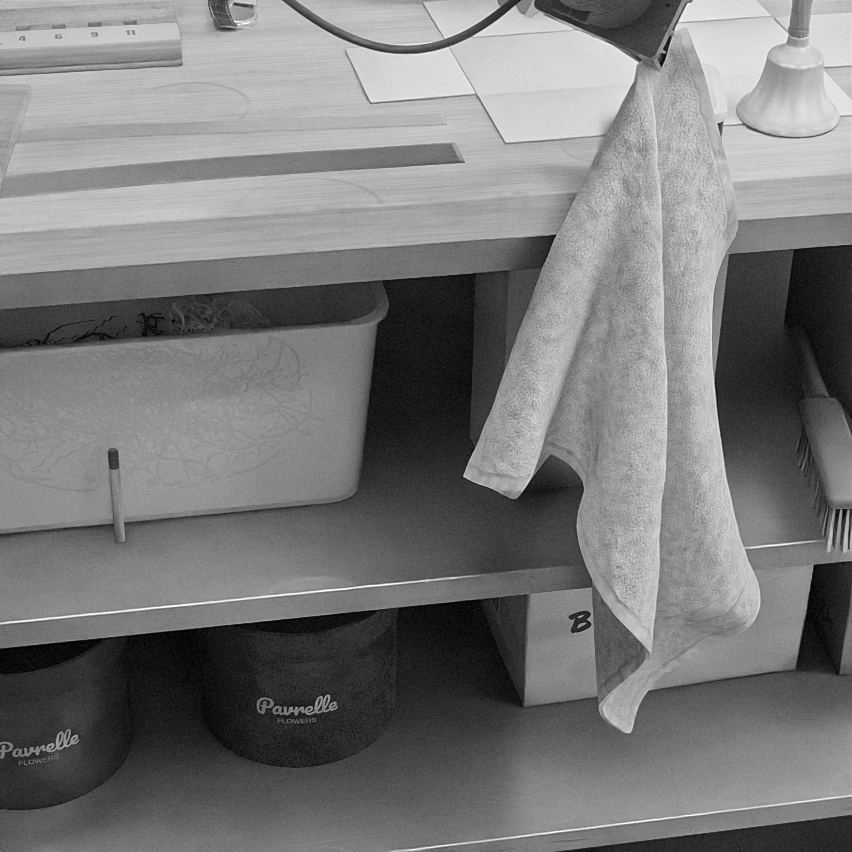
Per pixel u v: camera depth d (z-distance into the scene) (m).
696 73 1.478
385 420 1.936
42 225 1.448
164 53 1.681
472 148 1.567
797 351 1.938
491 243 1.567
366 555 1.755
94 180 1.509
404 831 1.922
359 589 1.719
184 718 2.051
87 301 1.529
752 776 1.993
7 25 1.697
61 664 1.852
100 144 1.562
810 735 2.045
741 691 2.100
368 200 1.490
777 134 1.591
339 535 1.779
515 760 2.007
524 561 1.752
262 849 1.899
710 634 1.770
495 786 1.975
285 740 1.971
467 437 1.913
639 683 1.803
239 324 1.882
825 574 2.136
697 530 1.657
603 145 1.488
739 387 1.996
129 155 1.546
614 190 1.494
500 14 1.363
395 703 2.067
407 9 1.805
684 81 1.480
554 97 1.642
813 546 1.787
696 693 2.096
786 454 1.898
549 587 1.757
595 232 1.508
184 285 1.537
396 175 1.525
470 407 1.958
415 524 1.795
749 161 1.555
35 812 1.935
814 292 2.005
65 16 1.715
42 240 1.450
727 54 1.725
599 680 1.724
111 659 1.904
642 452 1.556
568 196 1.510
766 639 2.095
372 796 1.961
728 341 2.071
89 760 1.937
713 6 1.815
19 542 1.763
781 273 2.194
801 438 1.886
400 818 1.936
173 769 1.988
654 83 1.477
